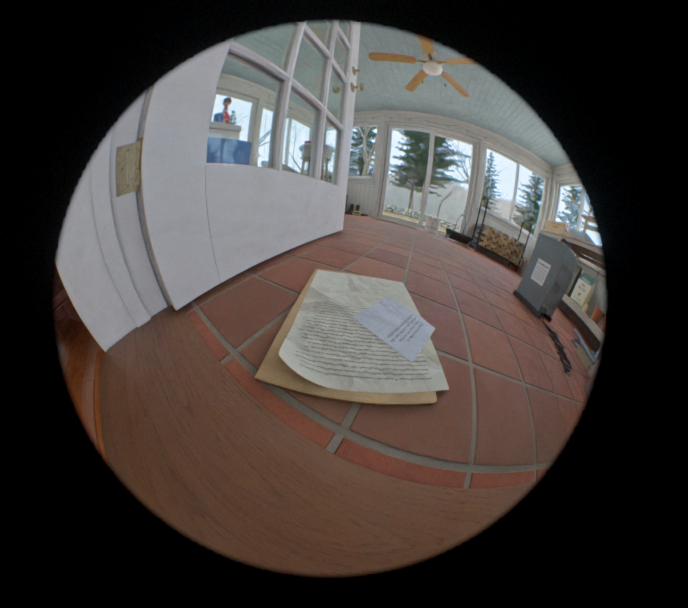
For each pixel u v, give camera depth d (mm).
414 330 225
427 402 128
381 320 241
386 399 136
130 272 119
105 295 77
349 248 585
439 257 700
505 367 149
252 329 211
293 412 125
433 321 255
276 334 209
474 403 118
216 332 196
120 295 103
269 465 72
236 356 170
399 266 478
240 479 55
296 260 440
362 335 213
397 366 171
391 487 60
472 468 52
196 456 56
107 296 81
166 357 126
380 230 1156
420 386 146
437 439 94
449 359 182
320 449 95
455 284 420
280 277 348
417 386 146
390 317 249
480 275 588
